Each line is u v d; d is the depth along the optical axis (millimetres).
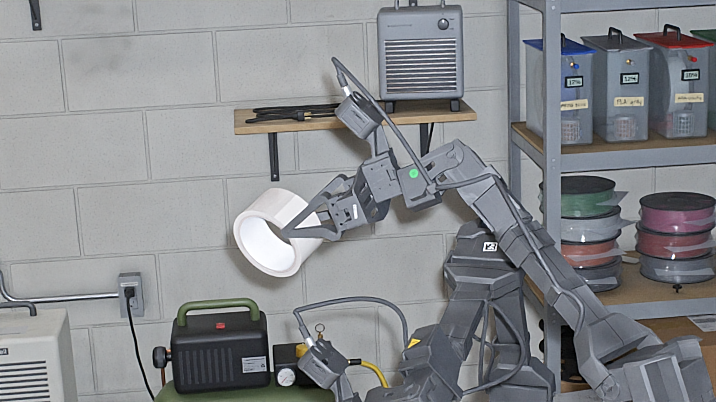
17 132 3296
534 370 1785
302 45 3314
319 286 3491
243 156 3375
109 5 3236
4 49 3237
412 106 3267
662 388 1186
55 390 3159
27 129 3297
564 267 1293
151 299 3451
